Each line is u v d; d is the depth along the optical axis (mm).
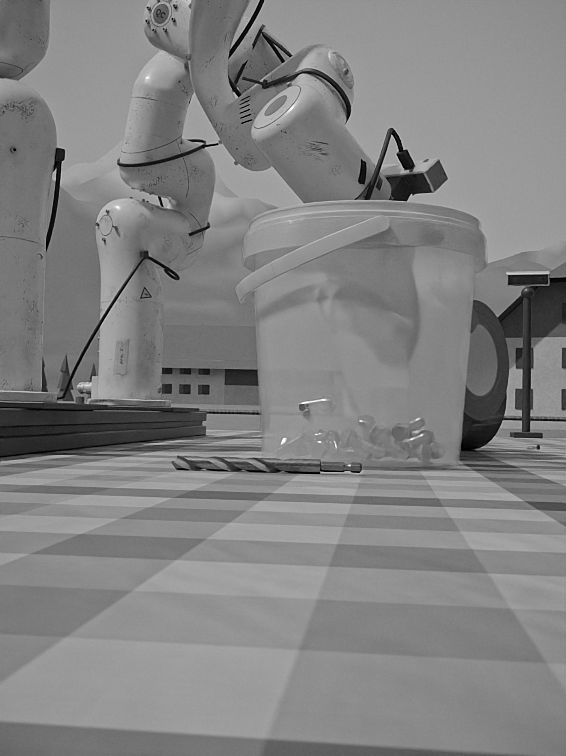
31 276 841
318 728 115
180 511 359
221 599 192
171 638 158
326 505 395
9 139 820
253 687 131
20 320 830
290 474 590
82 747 107
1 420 709
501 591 208
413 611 185
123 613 177
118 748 106
